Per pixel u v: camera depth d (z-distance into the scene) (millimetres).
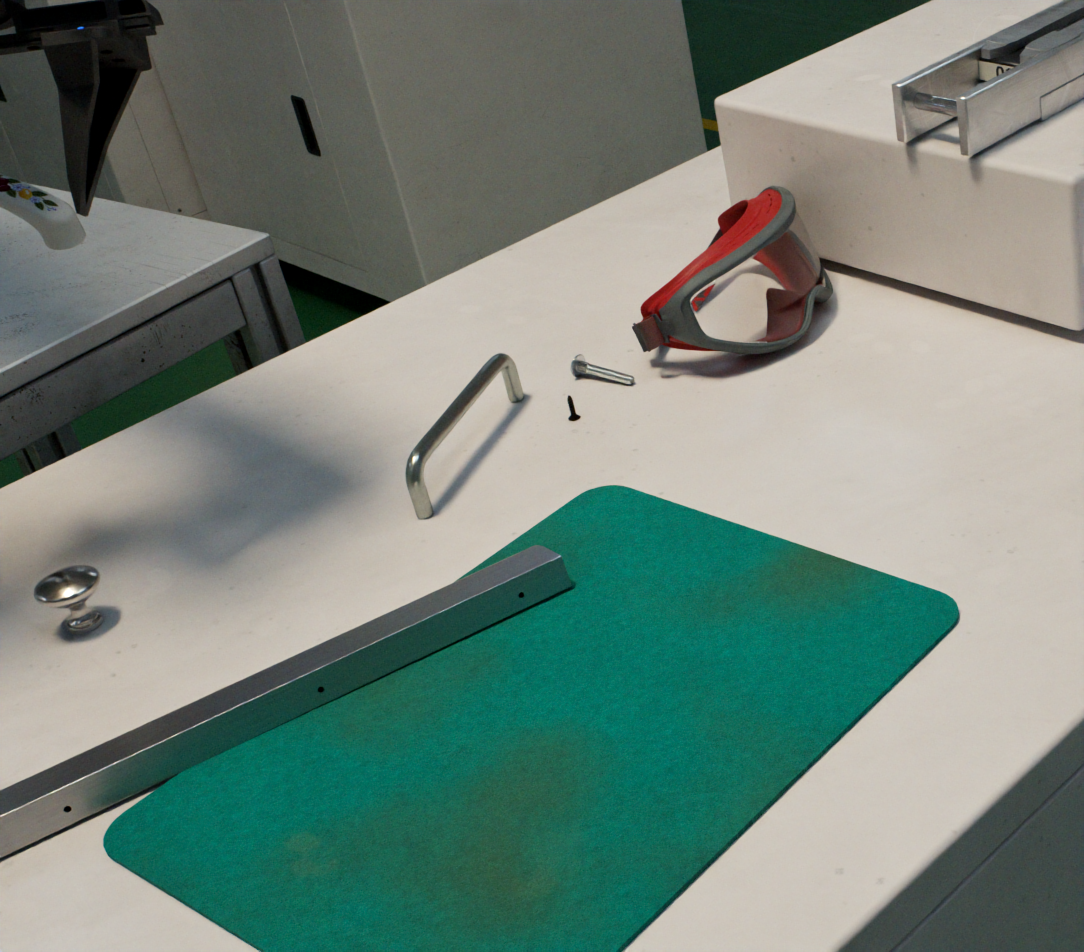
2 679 825
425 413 1015
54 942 674
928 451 929
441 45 3019
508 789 722
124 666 826
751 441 954
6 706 807
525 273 1172
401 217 3088
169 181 3544
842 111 1075
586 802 711
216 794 736
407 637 798
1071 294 997
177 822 723
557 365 1052
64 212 776
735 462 936
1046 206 975
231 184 3468
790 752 726
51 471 995
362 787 731
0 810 717
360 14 2878
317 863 694
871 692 755
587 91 3305
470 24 3052
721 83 4514
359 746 755
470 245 3205
